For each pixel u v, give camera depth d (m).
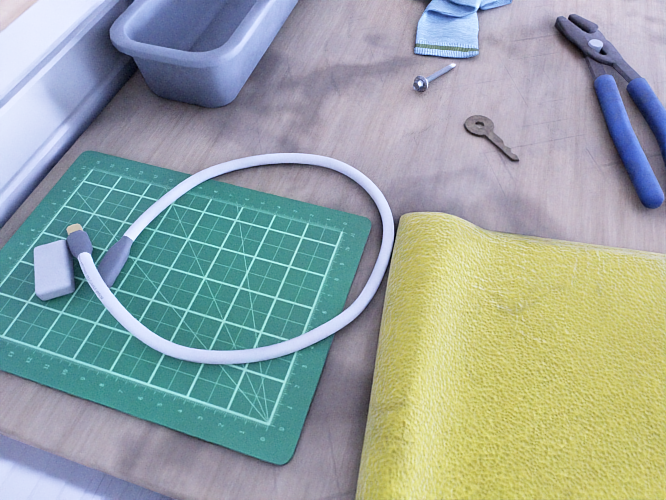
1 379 0.297
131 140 0.409
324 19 0.505
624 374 0.289
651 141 0.405
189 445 0.275
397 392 0.262
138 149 0.404
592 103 0.431
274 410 0.282
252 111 0.428
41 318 0.316
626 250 0.343
